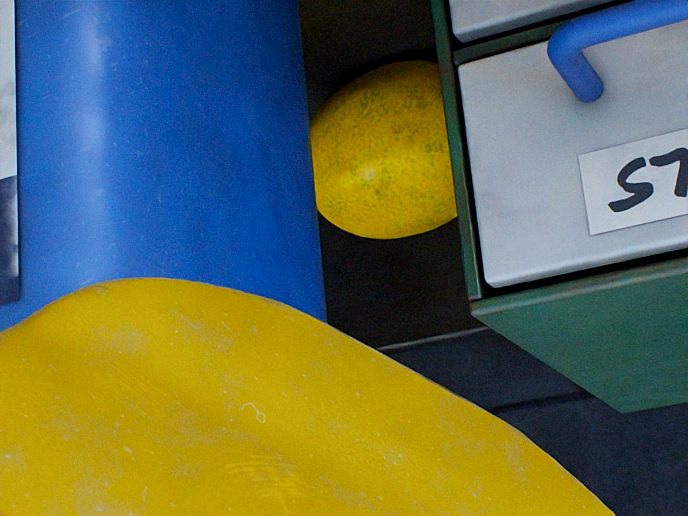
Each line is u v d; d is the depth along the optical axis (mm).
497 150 333
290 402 138
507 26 345
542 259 321
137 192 290
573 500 155
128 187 288
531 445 159
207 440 127
